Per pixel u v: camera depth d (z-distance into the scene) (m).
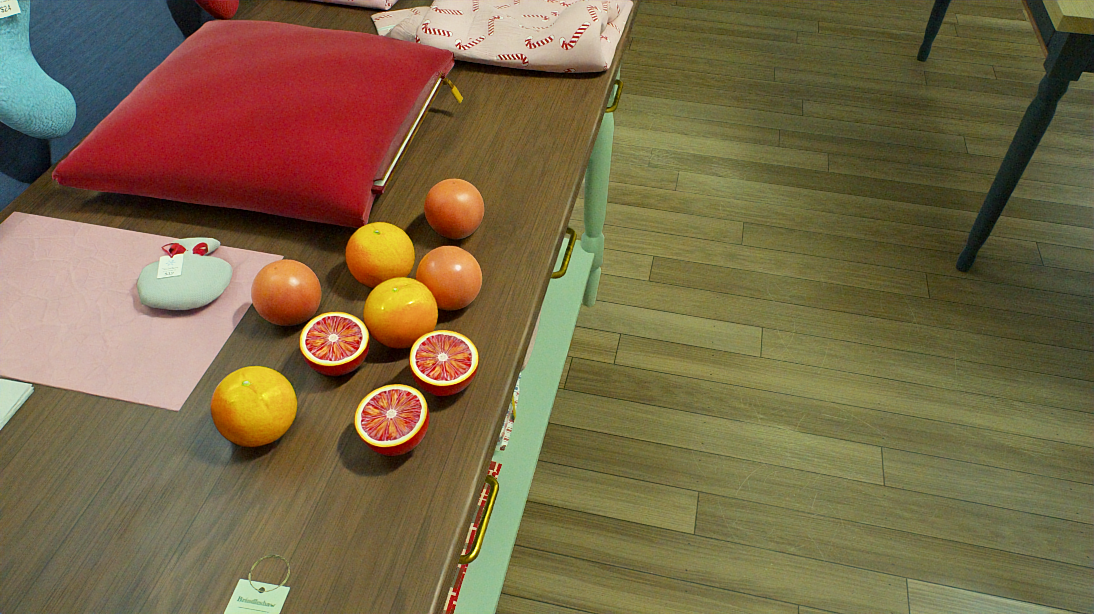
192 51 1.121
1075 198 2.571
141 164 1.011
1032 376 2.052
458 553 0.761
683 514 1.765
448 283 0.905
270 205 1.010
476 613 1.397
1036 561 1.698
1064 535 1.741
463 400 0.862
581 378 2.030
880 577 1.669
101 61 1.223
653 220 2.468
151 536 0.748
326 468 0.801
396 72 1.135
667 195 2.556
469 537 1.478
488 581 1.438
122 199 1.094
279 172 0.986
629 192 2.564
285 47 1.117
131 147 1.013
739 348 2.107
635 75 3.071
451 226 1.001
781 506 1.782
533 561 1.684
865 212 2.508
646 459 1.864
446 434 0.831
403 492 0.783
